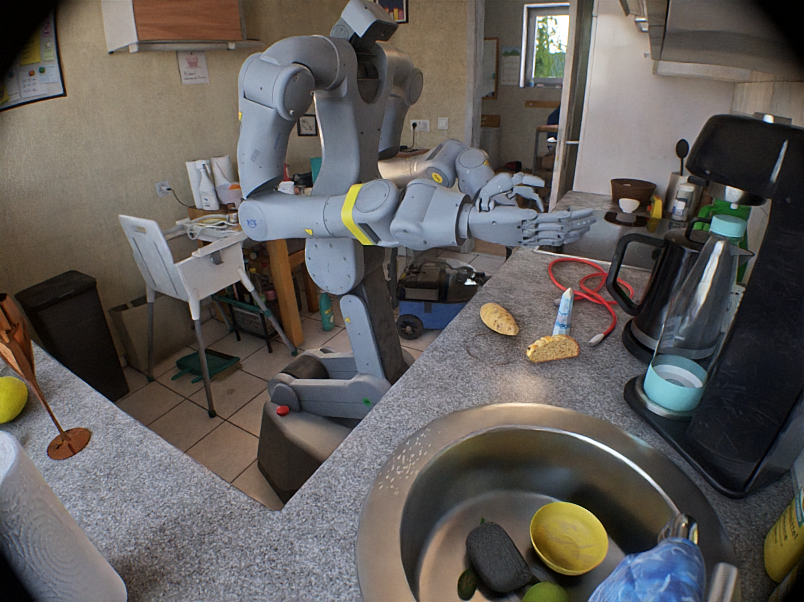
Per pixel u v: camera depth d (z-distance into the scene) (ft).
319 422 4.231
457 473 2.016
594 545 1.827
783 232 1.202
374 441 1.923
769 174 1.187
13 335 1.514
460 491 2.098
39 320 5.065
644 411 1.953
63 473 1.727
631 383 2.141
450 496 2.065
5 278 5.202
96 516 1.542
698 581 0.825
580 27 6.066
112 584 1.185
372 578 1.355
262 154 2.420
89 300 5.604
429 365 2.430
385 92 2.977
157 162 6.928
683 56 2.271
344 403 4.068
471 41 9.104
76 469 1.753
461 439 1.922
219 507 1.613
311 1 8.948
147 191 6.903
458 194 2.047
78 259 6.129
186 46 5.992
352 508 1.613
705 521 1.459
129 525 1.518
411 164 3.431
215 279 5.910
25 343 1.583
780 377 1.301
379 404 2.145
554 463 2.043
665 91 5.033
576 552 1.847
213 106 7.602
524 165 16.531
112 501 1.613
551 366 2.392
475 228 2.031
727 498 1.546
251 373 7.017
